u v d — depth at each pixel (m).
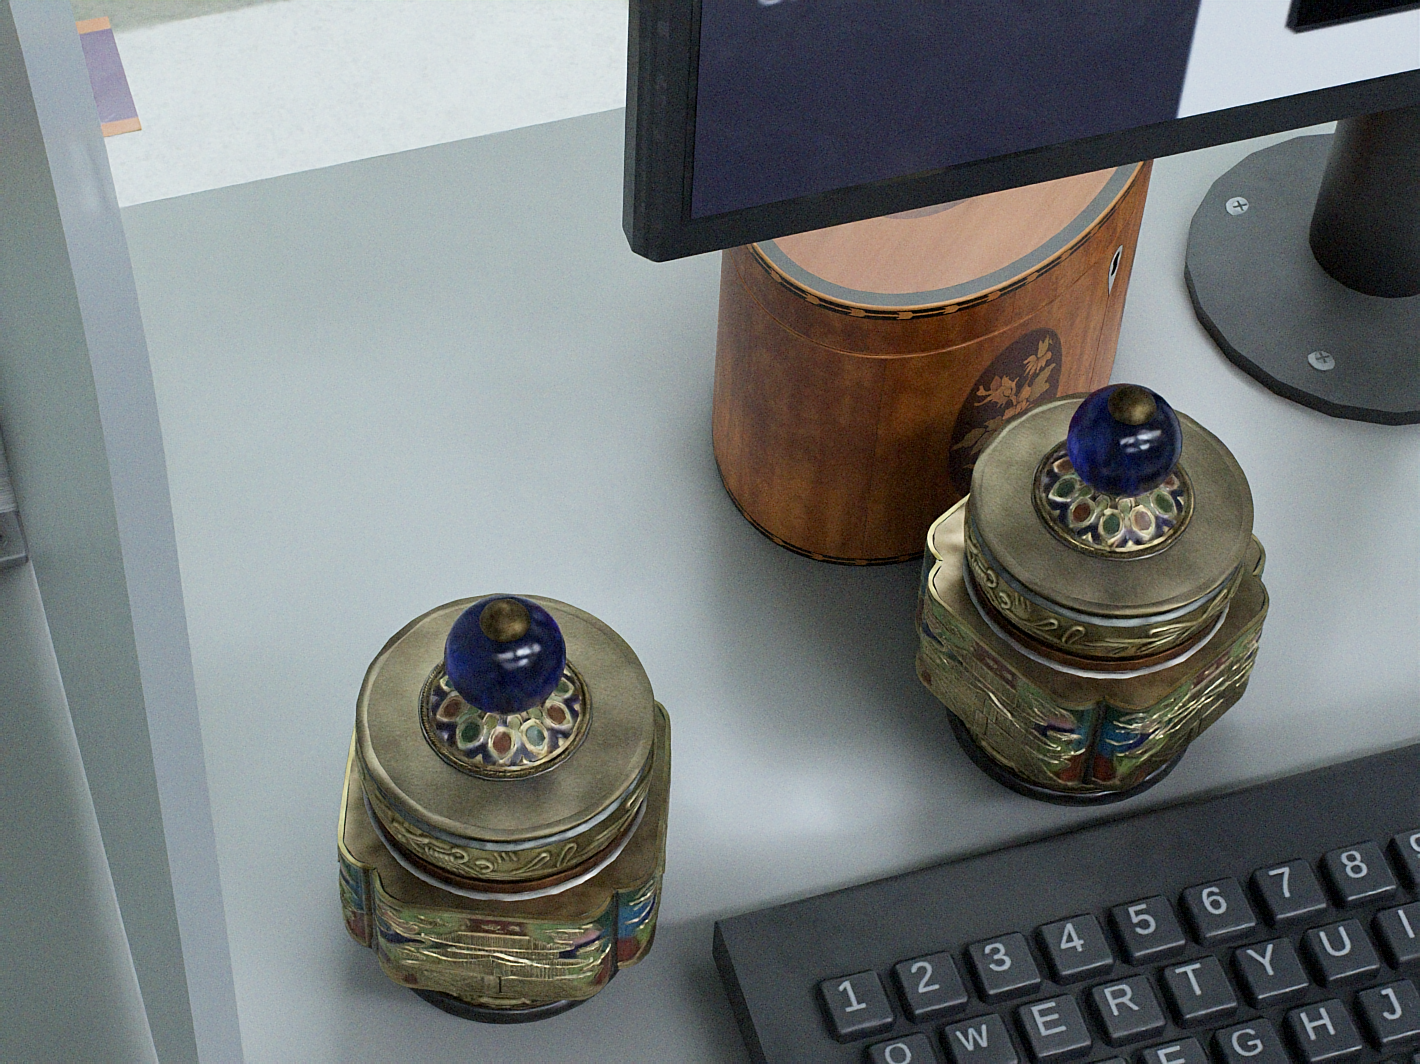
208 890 0.591
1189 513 0.860
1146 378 1.004
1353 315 1.005
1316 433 0.994
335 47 2.369
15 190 0.582
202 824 0.575
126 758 0.646
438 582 0.950
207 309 1.006
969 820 0.910
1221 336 1.009
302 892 0.888
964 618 0.876
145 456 0.499
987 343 0.897
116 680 0.617
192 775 0.563
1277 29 0.815
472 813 0.801
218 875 0.588
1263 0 0.805
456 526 0.962
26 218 0.567
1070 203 0.900
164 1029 0.755
